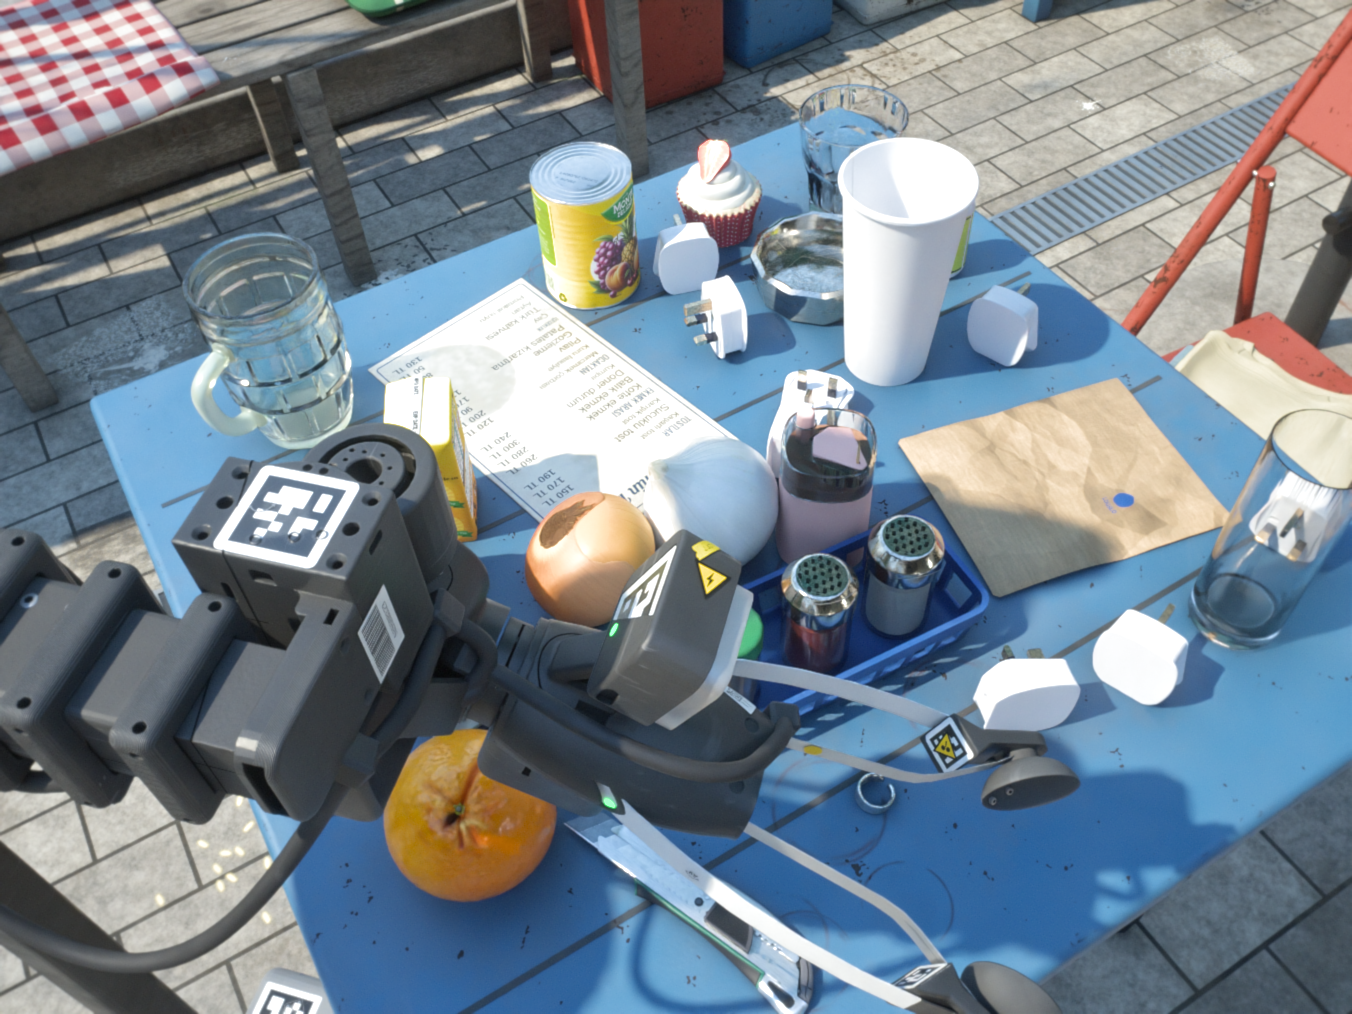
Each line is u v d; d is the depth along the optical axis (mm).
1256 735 694
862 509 736
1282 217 2133
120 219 2247
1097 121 2335
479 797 598
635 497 821
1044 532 778
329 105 2368
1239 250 2080
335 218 1986
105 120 1647
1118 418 848
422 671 365
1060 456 830
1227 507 799
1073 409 852
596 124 2388
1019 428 848
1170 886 644
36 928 403
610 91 2406
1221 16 2560
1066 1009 1303
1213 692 712
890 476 826
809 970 611
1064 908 635
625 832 662
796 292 899
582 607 710
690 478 724
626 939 632
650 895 640
